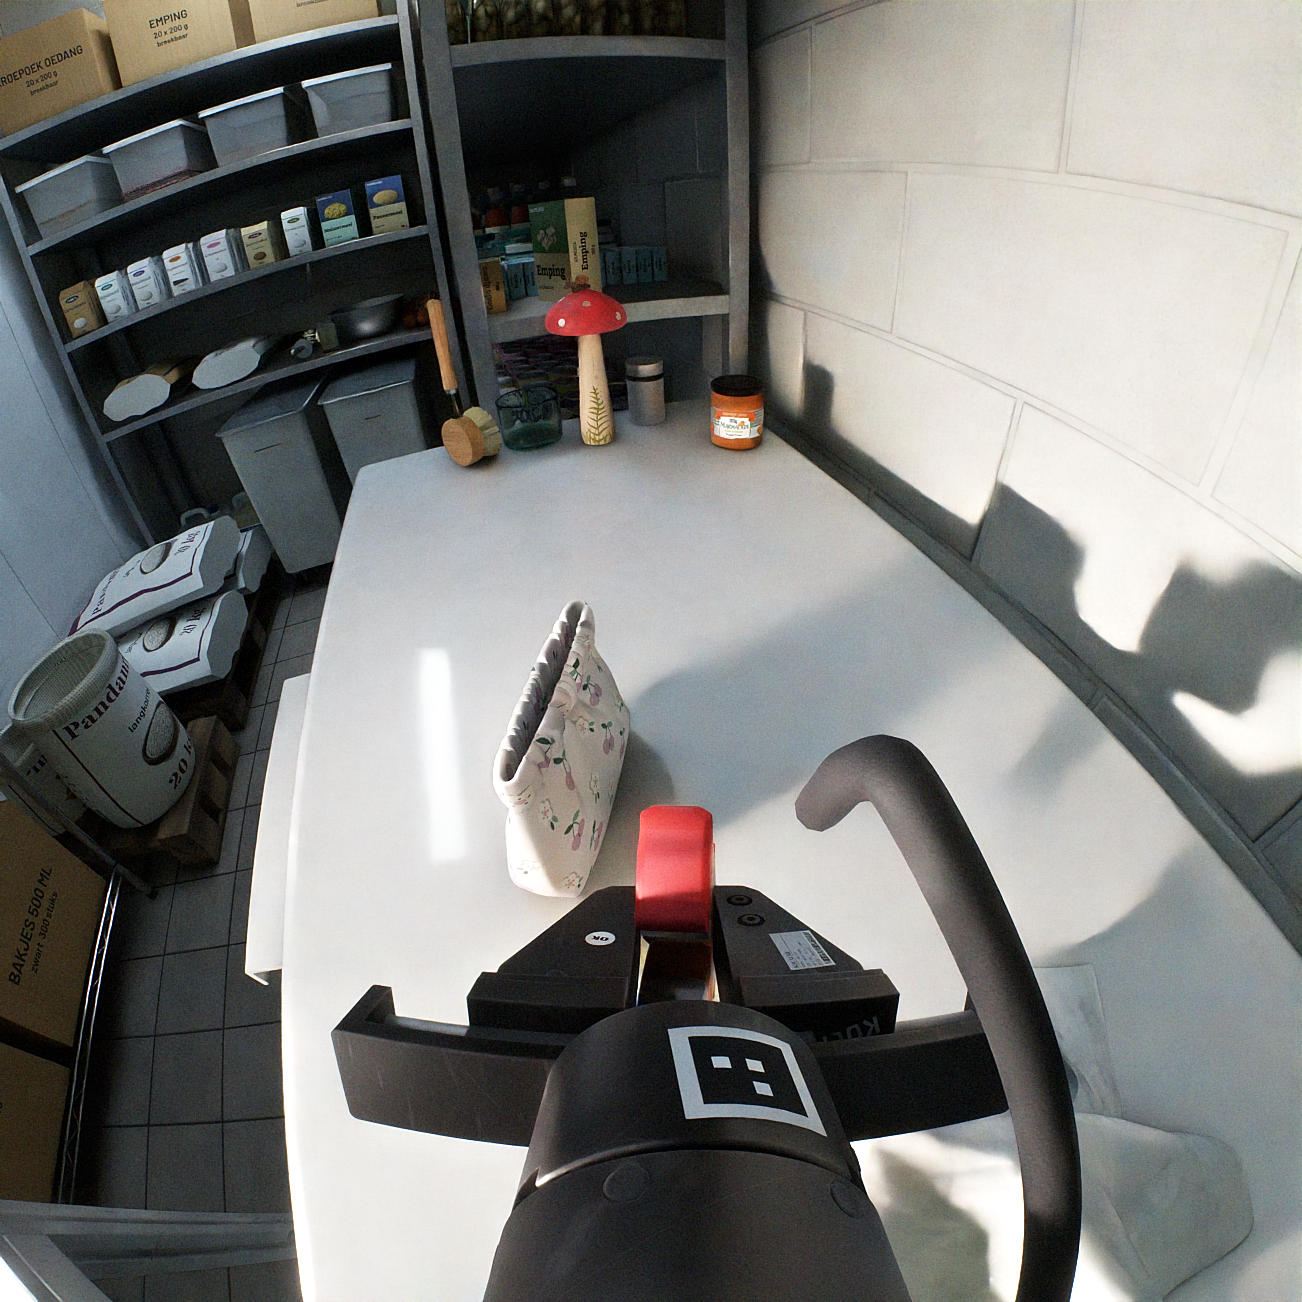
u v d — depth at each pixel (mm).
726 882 292
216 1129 724
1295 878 270
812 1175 56
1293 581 259
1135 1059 190
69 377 1358
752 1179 53
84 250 1413
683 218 1015
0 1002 552
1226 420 280
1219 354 267
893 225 526
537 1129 77
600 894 183
